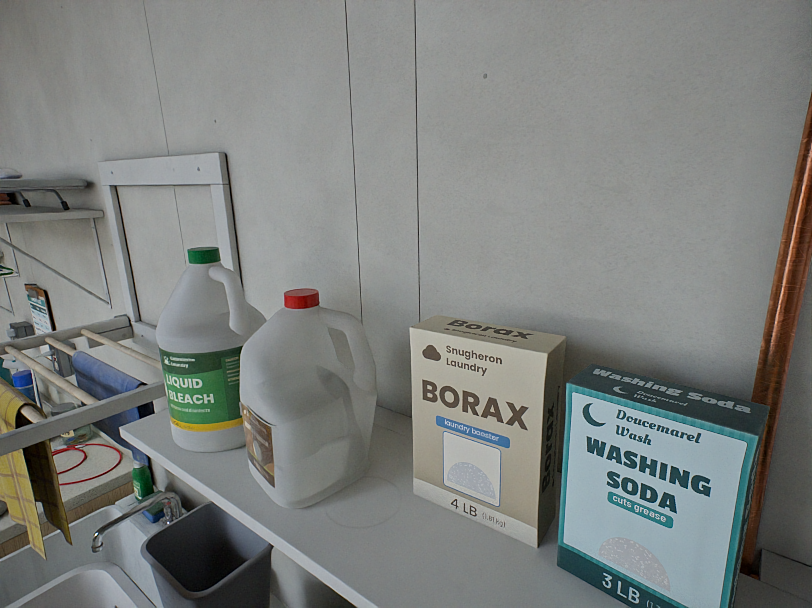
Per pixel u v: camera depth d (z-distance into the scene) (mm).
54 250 1692
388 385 797
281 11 761
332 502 579
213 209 1011
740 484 353
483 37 566
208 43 895
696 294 487
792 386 456
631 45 476
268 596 831
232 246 975
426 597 448
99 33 1140
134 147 1164
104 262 1442
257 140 869
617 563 435
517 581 463
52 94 1391
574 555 464
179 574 873
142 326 1331
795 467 470
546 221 566
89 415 814
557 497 581
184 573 880
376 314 778
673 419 374
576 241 550
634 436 399
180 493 1470
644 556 415
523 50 541
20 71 1497
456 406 521
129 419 948
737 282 464
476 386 500
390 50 650
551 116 537
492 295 634
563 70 519
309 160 796
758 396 438
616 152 504
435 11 597
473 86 587
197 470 652
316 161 787
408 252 708
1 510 1331
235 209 961
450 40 593
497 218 605
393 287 742
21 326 2046
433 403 539
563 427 612
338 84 721
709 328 487
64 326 1816
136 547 1348
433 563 486
